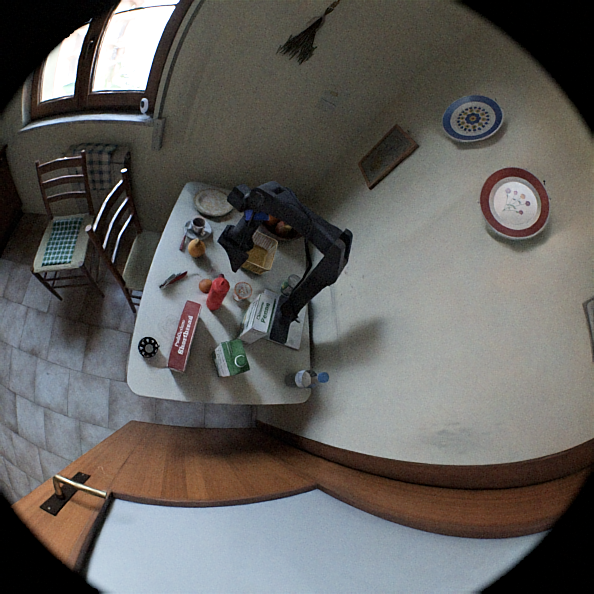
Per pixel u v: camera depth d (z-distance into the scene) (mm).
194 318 588
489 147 284
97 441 753
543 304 204
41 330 749
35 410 531
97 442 749
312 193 1196
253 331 608
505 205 275
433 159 465
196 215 837
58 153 524
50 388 678
